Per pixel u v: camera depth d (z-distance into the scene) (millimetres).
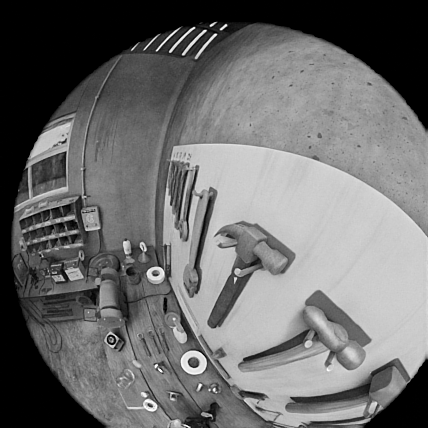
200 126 327
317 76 55
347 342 75
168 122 765
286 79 93
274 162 150
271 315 189
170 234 627
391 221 60
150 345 561
